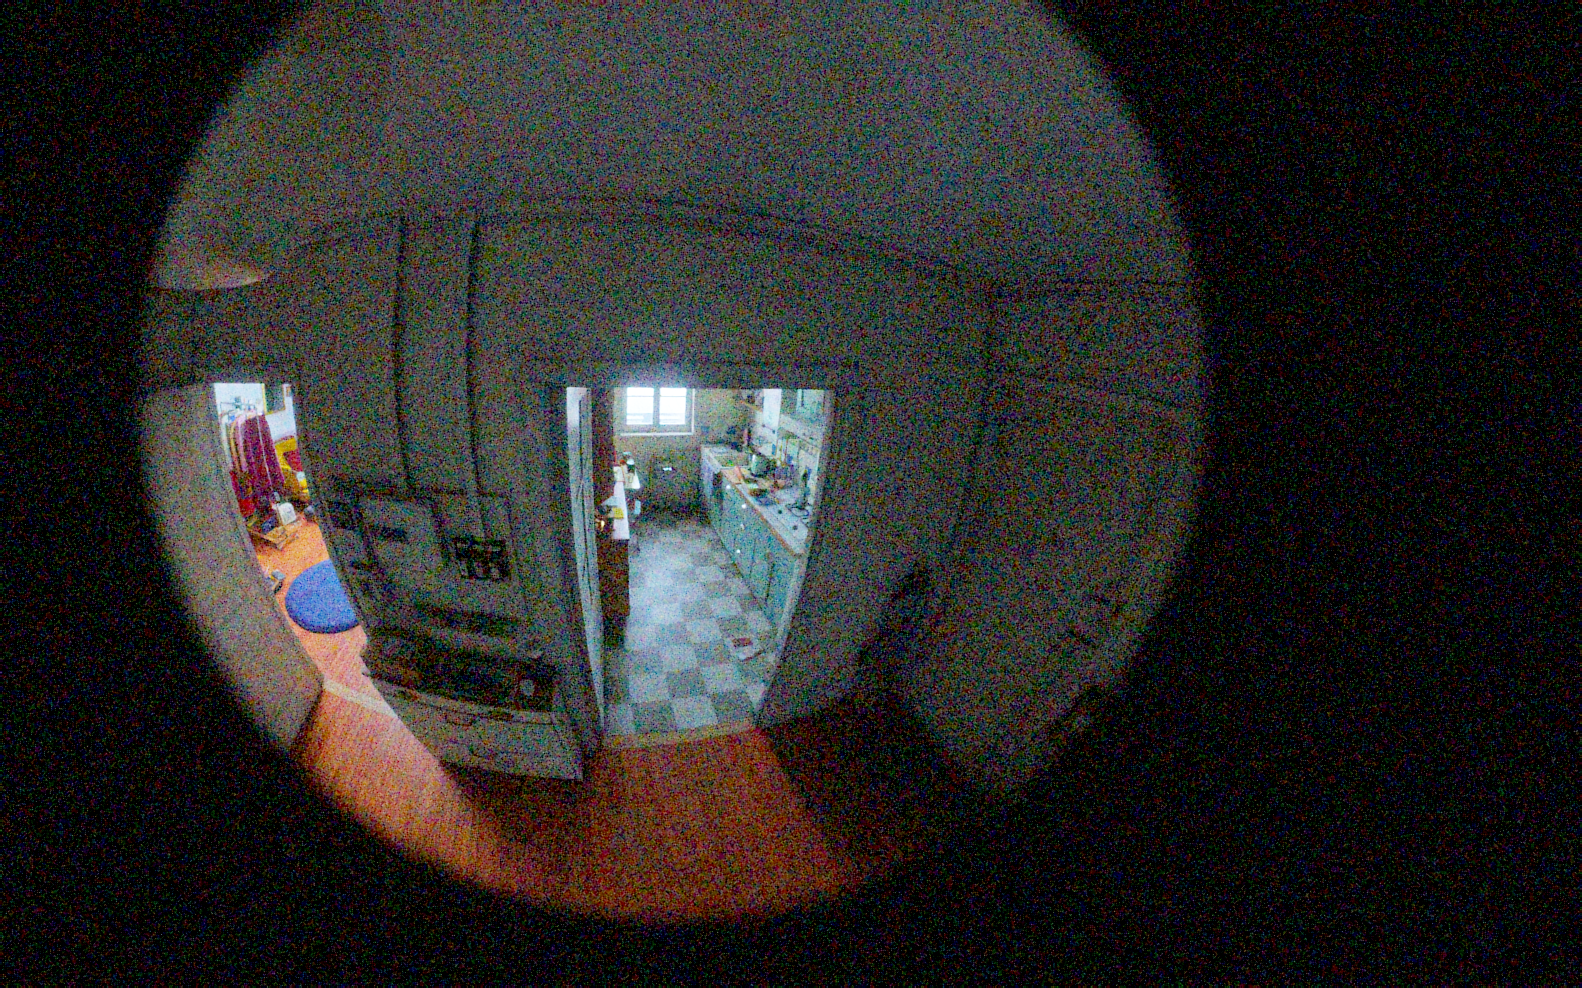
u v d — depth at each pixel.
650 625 2.382
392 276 0.776
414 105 0.325
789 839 0.596
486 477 0.948
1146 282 0.373
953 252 0.923
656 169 0.680
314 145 0.068
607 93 0.401
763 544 2.556
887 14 0.175
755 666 1.937
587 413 1.899
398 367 0.850
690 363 0.995
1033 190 0.383
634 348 0.976
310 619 1.345
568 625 1.068
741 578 3.024
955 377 1.237
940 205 0.621
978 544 1.226
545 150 0.567
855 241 1.022
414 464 0.897
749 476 3.269
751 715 1.509
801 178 0.663
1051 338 0.907
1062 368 0.856
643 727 1.428
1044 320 0.936
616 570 2.290
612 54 0.311
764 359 1.051
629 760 1.177
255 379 0.692
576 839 0.607
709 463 3.850
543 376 0.927
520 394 0.935
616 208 0.890
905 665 1.451
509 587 0.990
